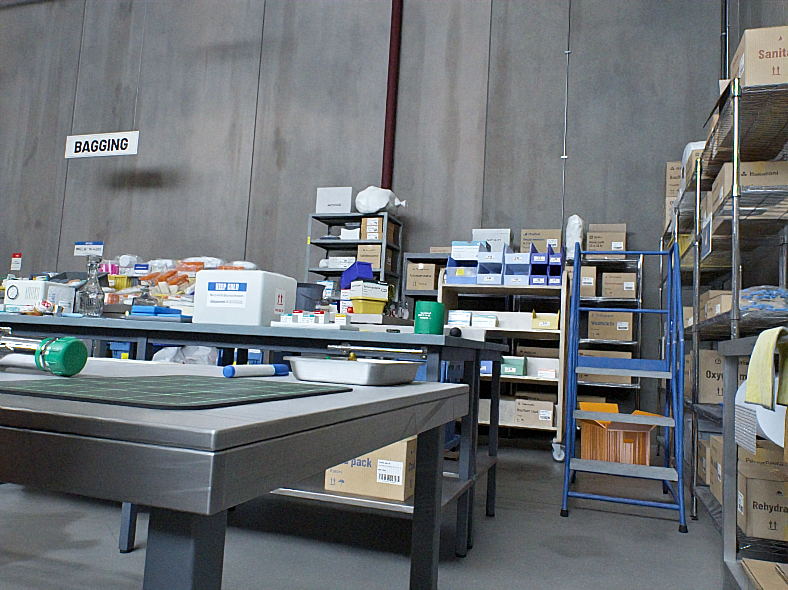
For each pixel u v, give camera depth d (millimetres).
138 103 8692
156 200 8418
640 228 6423
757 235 3247
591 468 3273
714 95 6332
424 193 7212
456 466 2759
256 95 8086
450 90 7244
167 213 8337
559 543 2699
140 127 8636
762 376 1301
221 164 8146
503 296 6168
